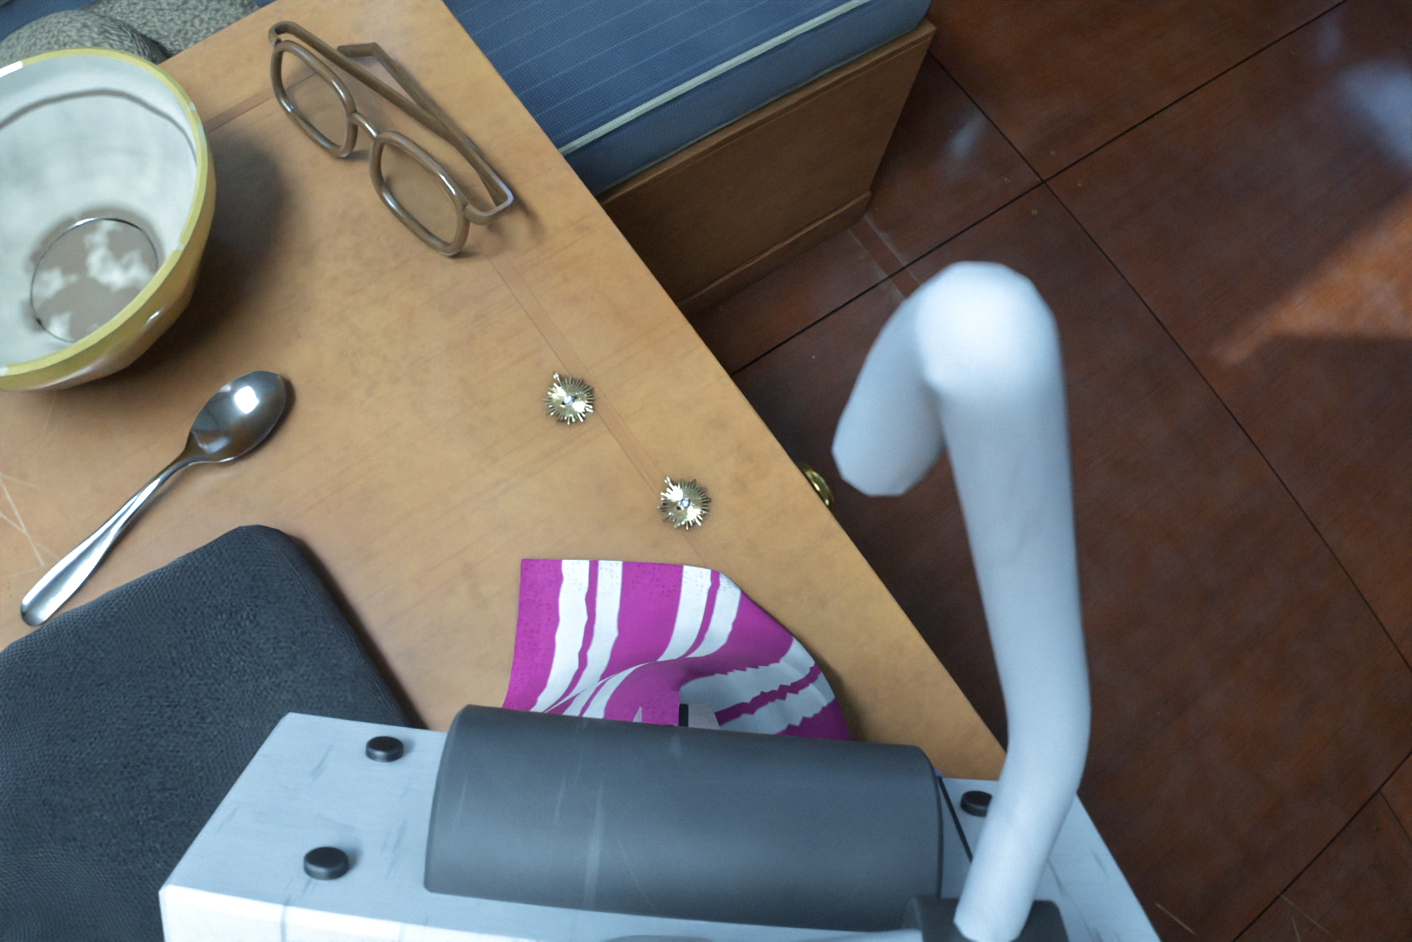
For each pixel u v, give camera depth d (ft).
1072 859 0.547
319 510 1.370
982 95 4.497
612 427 1.432
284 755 0.569
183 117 1.295
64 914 1.149
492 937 0.451
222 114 1.525
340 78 1.558
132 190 1.413
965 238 4.280
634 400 1.446
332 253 1.474
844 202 4.042
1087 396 4.124
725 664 1.050
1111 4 4.733
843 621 1.383
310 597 1.253
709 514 1.399
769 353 4.066
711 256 3.714
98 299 1.390
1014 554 0.224
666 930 0.468
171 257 1.185
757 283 4.146
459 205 1.384
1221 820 3.688
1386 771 3.783
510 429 1.421
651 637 1.317
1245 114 4.620
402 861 0.494
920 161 4.369
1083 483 4.019
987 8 4.648
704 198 3.286
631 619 1.345
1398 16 4.971
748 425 1.448
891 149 4.374
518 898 0.475
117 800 1.149
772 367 4.051
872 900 0.479
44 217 1.397
